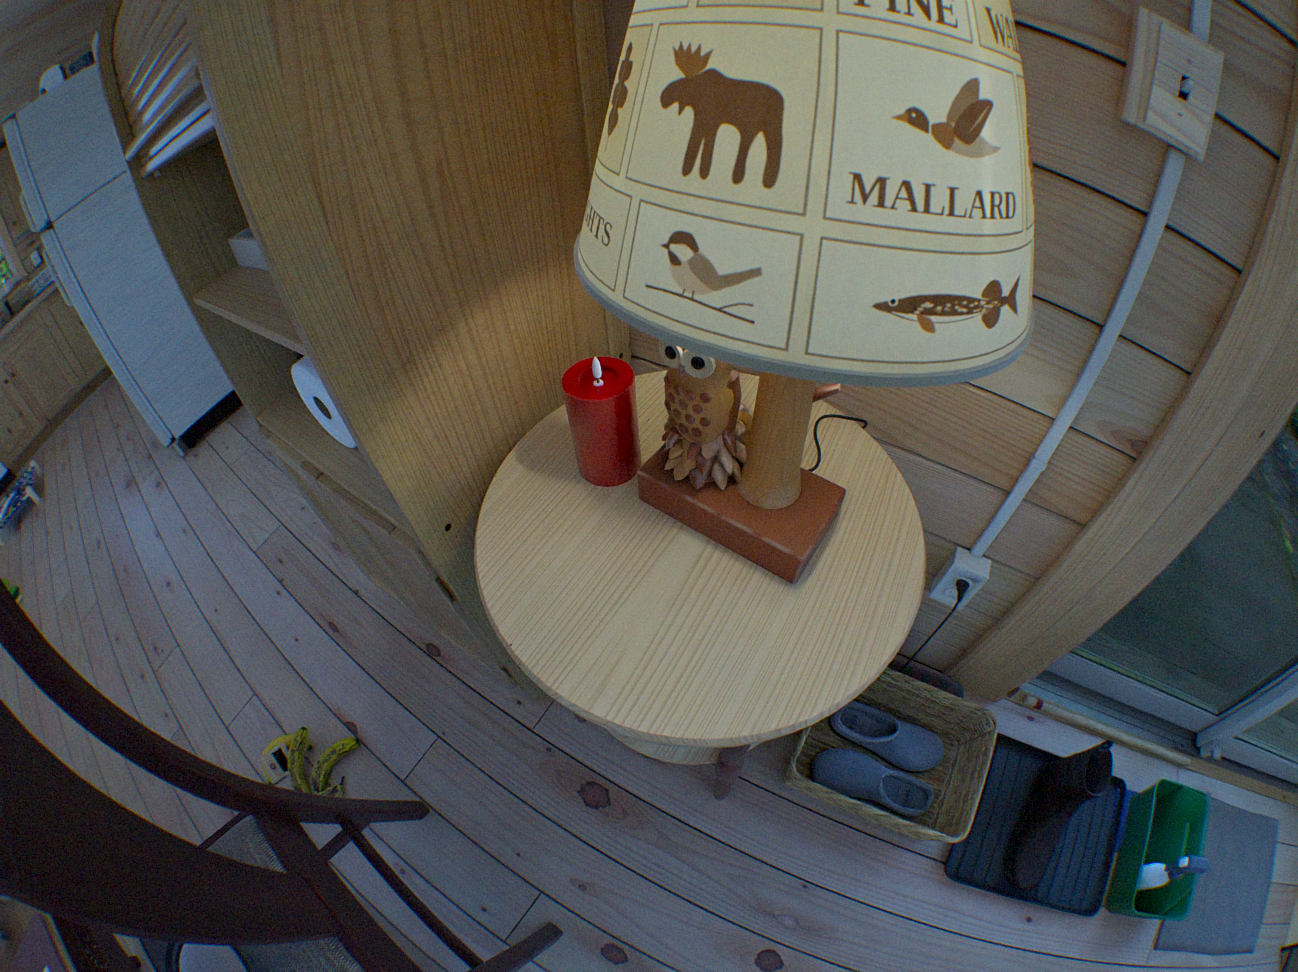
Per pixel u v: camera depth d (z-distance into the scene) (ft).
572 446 2.065
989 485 2.155
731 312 0.723
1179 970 1.031
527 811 2.897
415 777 3.029
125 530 4.666
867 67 0.476
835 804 2.671
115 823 0.646
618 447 1.771
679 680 1.411
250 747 3.060
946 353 0.687
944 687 3.067
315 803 1.913
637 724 1.330
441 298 1.568
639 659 1.461
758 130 0.573
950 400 1.997
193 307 1.985
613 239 0.824
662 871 2.614
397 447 1.625
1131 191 0.994
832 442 2.006
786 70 0.512
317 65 0.829
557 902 2.498
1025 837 2.258
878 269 0.623
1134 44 0.620
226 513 4.766
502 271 1.759
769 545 1.532
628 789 2.988
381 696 3.435
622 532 1.771
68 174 2.507
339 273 1.184
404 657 3.658
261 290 1.756
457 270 1.575
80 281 3.272
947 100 0.484
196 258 1.885
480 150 1.417
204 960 0.957
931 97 0.483
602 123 1.810
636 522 1.796
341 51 0.858
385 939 1.419
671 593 1.603
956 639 2.993
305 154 0.945
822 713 1.316
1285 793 1.478
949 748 2.906
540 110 1.536
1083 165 1.059
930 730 3.022
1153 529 1.605
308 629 3.812
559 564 1.696
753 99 0.553
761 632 1.493
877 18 0.433
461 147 1.349
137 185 1.396
